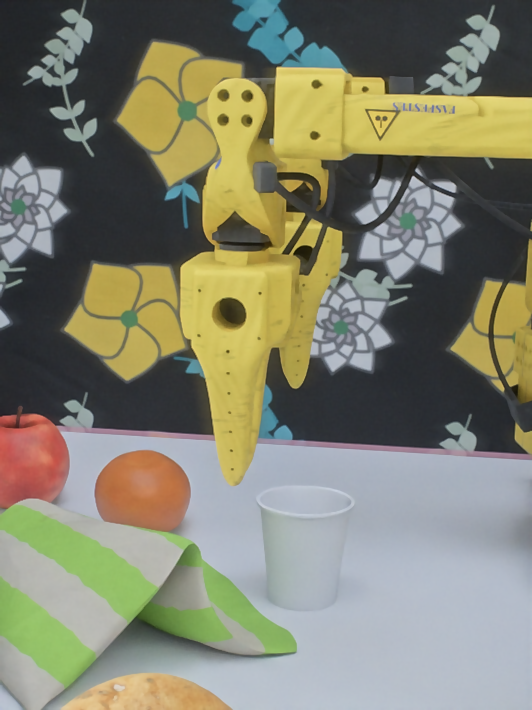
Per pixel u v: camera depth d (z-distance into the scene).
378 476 0.997
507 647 0.689
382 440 1.068
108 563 0.643
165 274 1.068
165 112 1.041
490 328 0.825
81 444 1.068
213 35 1.024
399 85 0.723
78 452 1.044
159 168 1.051
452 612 0.735
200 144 1.042
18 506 0.729
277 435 1.080
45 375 1.100
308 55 1.016
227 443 0.559
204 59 1.029
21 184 1.070
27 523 0.696
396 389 1.058
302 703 0.620
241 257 0.550
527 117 0.512
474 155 0.520
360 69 1.012
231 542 0.842
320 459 1.041
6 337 1.098
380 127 0.520
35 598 0.635
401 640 0.695
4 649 0.625
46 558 0.657
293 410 1.074
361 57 1.011
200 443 1.080
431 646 0.689
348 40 1.009
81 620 0.623
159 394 1.089
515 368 0.807
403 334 1.048
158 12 1.027
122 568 0.639
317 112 0.521
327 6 1.007
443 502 0.937
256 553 0.823
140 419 1.095
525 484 0.985
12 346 1.099
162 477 0.832
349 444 1.073
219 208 0.537
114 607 0.627
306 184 0.734
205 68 1.030
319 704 0.620
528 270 0.807
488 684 0.645
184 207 1.054
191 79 1.033
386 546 0.841
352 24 1.007
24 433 0.882
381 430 1.067
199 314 0.535
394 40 1.004
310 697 0.627
